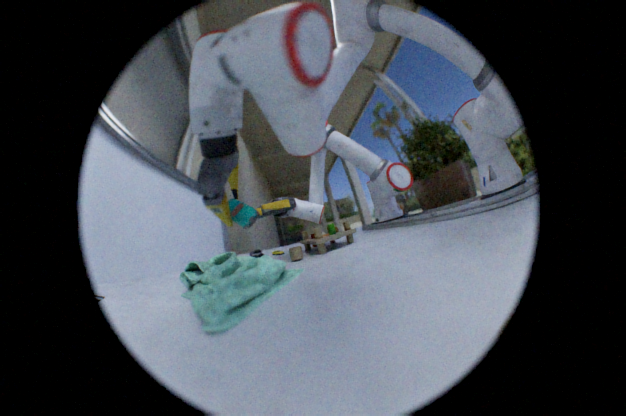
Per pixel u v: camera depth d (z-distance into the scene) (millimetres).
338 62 130
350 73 155
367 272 157
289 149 179
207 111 94
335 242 543
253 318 96
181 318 68
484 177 104
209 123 104
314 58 56
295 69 52
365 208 2849
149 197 290
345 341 54
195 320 74
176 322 57
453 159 596
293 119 115
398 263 145
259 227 2398
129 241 154
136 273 145
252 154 2870
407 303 67
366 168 447
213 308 80
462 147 477
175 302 101
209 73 58
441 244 130
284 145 175
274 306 120
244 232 1566
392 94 1204
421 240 189
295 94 86
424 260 117
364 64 1164
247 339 63
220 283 132
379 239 339
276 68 54
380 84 1247
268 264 183
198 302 96
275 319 94
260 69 56
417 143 770
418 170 794
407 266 126
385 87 1245
